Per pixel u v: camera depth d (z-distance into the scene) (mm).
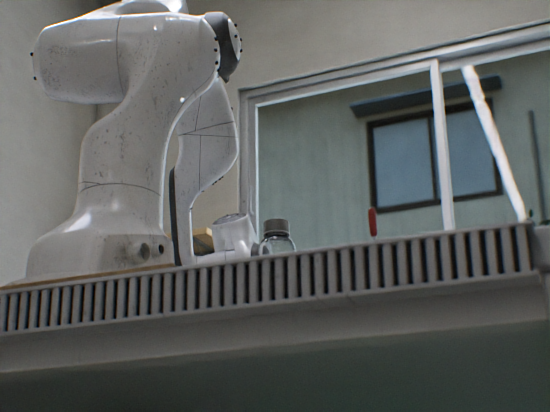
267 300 752
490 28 3080
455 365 1099
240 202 3313
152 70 1089
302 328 774
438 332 738
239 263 773
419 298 743
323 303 745
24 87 3241
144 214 1037
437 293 720
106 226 968
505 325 717
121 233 975
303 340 770
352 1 3350
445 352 1020
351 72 3291
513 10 3066
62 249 942
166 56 1097
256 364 1074
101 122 1074
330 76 3323
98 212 1004
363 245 733
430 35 3169
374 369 1118
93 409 1418
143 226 1022
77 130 3540
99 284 822
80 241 942
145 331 833
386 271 719
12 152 3119
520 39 3075
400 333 741
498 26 3070
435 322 731
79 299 826
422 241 724
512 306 712
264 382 1199
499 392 1312
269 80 3394
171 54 1098
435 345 982
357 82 3286
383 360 1061
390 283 715
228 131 1529
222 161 1525
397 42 3215
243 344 791
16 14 3258
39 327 831
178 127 1538
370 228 2725
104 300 818
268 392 1281
